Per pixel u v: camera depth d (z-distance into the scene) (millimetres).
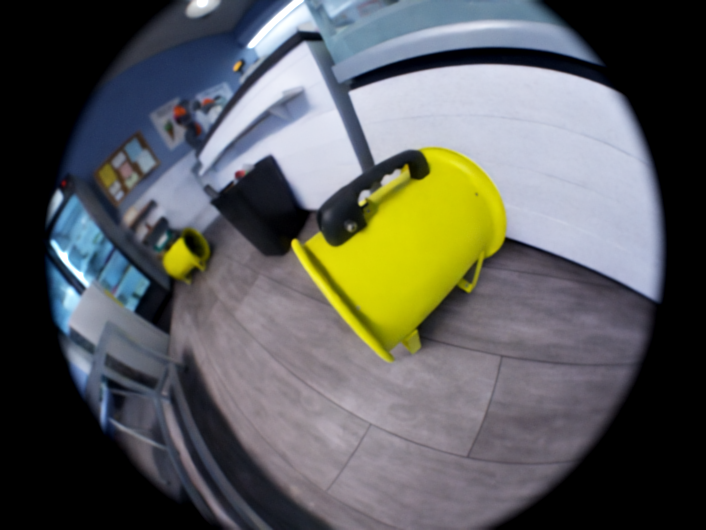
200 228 2174
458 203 324
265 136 810
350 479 257
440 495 155
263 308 824
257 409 477
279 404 481
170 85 1071
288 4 978
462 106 335
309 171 899
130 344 402
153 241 1554
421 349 483
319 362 560
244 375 595
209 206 2245
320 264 299
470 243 331
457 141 423
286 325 712
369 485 233
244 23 1194
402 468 254
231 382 583
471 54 217
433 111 398
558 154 230
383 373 473
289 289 848
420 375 432
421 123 452
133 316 677
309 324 680
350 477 262
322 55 439
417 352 481
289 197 1054
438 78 311
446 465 222
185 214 1936
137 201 1264
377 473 259
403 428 341
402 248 295
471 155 425
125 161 952
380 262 288
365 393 446
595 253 251
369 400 428
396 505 164
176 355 805
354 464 293
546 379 248
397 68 359
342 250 304
